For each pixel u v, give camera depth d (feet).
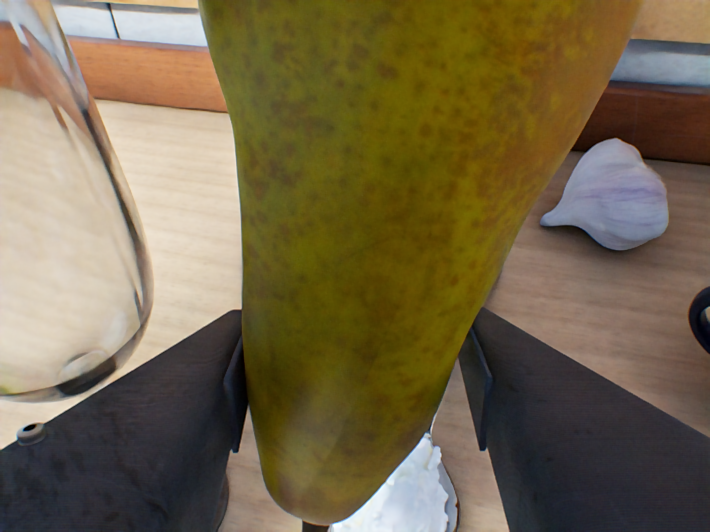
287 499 0.328
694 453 0.239
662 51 1.257
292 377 0.288
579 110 0.265
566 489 0.223
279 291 0.279
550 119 0.251
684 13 1.156
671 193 1.269
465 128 0.237
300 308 0.275
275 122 0.253
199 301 1.067
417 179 0.244
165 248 1.178
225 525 0.769
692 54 1.247
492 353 0.321
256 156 0.269
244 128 0.272
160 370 0.306
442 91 0.230
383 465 0.308
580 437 0.249
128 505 0.217
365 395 0.282
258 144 0.265
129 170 1.387
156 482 0.229
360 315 0.268
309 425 0.294
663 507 0.211
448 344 0.291
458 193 0.249
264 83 0.249
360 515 0.694
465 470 0.816
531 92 0.239
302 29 0.230
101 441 0.251
